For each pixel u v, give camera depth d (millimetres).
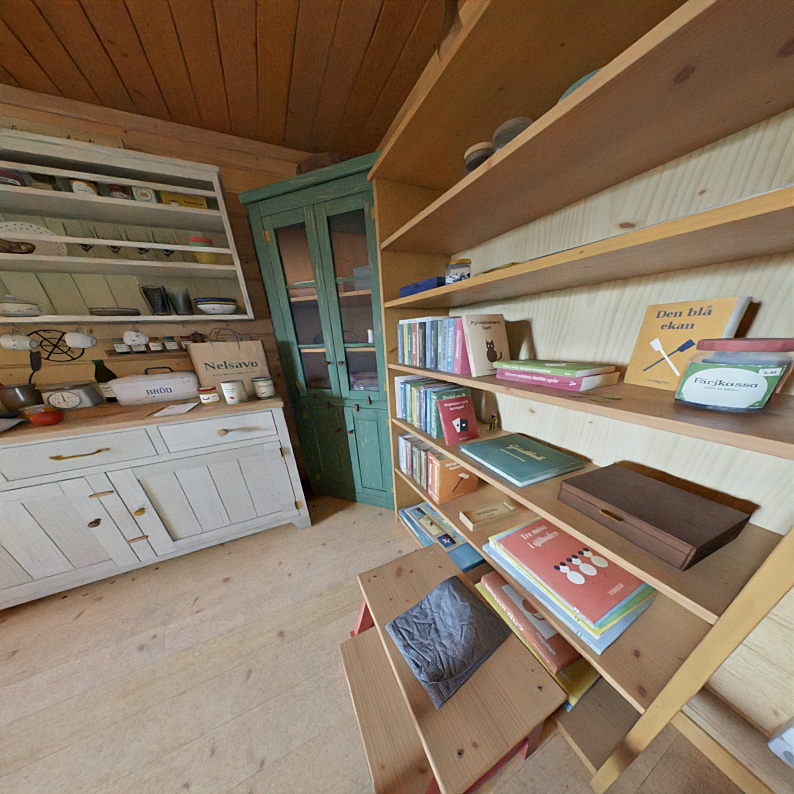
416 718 395
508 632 498
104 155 793
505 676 439
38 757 597
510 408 829
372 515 1345
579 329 598
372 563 1064
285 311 1108
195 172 884
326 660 753
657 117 330
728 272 395
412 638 496
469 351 602
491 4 353
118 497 899
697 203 407
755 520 428
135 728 635
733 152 368
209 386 1074
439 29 687
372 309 976
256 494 1113
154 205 880
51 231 918
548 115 333
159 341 1169
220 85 813
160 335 1163
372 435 1222
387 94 868
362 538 1197
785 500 397
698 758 558
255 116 932
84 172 875
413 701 414
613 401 373
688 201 414
